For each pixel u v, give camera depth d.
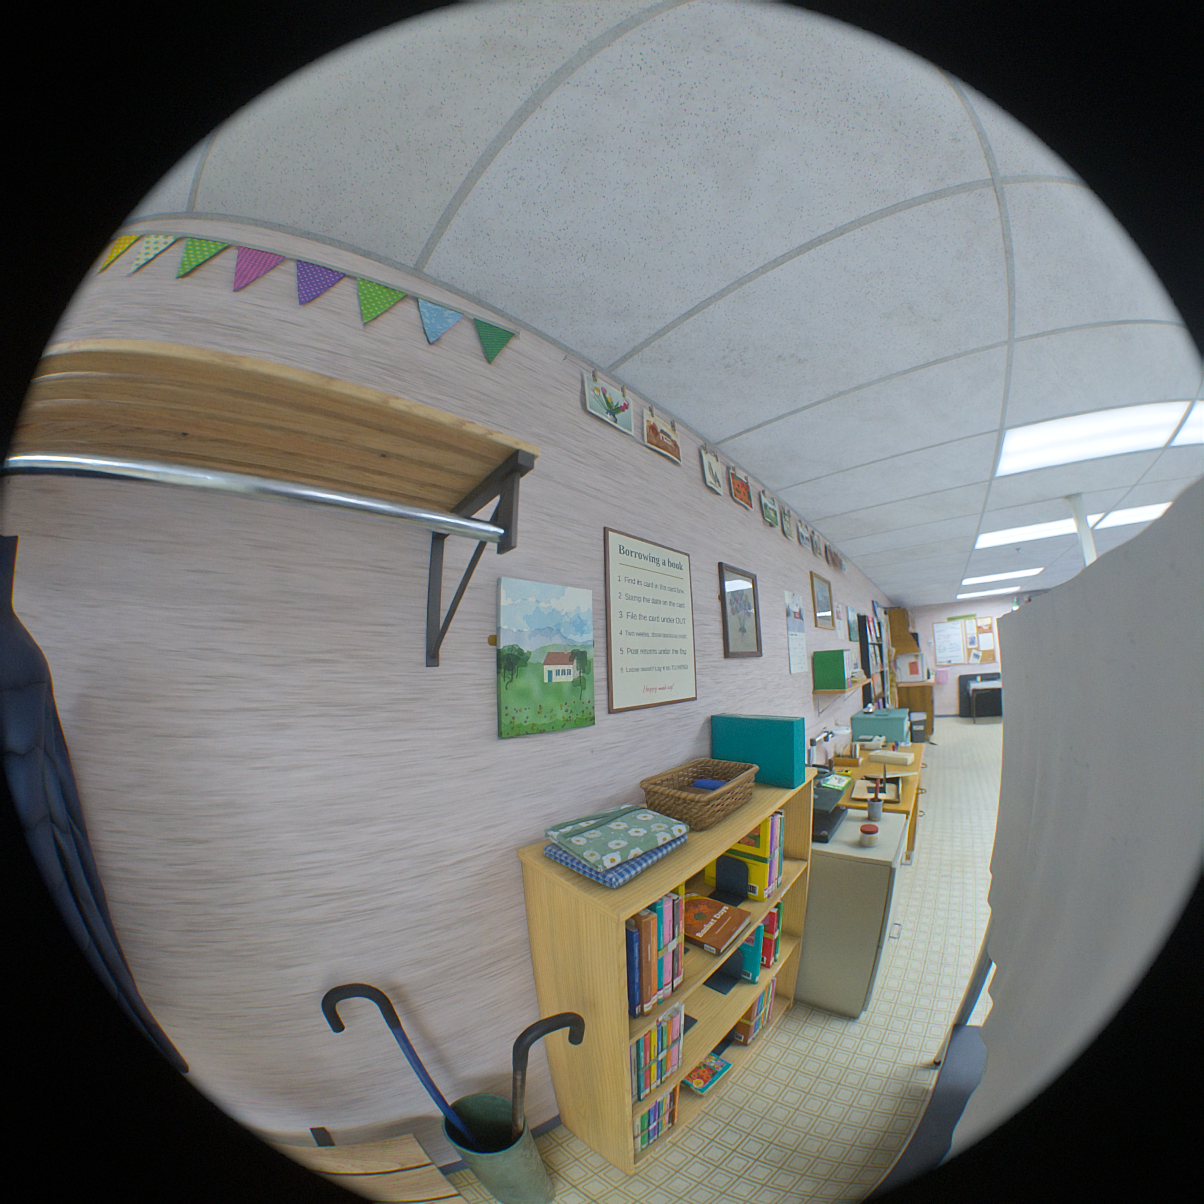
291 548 0.481
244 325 0.390
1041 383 0.767
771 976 0.868
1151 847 0.072
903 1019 0.757
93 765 0.208
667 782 0.941
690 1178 0.331
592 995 0.509
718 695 1.291
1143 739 0.116
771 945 0.920
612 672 0.934
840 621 2.711
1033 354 0.667
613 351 0.964
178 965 0.203
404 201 0.442
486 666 0.711
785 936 1.054
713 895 0.952
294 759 0.449
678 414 1.274
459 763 0.644
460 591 0.546
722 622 1.360
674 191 0.492
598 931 0.512
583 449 0.963
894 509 2.046
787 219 0.526
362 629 0.555
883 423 1.223
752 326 0.853
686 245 0.622
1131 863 0.092
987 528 2.220
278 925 0.361
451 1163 0.307
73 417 0.120
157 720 0.306
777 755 1.013
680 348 0.953
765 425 1.319
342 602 0.535
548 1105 0.562
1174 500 0.068
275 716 0.440
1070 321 0.473
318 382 0.266
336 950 0.412
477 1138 0.353
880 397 1.077
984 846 1.726
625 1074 0.434
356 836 0.492
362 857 0.491
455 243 0.573
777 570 1.829
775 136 0.343
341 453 0.384
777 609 1.766
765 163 0.406
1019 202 0.249
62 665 0.187
